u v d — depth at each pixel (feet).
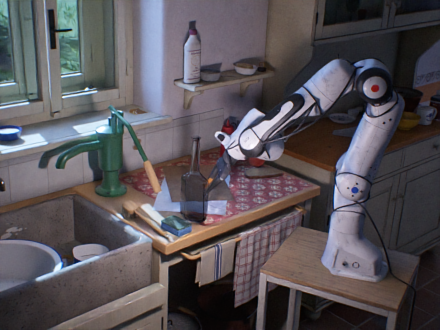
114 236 7.537
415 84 13.450
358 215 7.060
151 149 9.071
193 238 7.304
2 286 7.241
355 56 11.651
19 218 7.659
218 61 9.465
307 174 9.878
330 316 10.817
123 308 6.893
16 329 6.237
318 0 9.188
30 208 7.749
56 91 8.489
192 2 8.804
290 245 7.787
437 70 13.879
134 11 8.998
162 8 8.548
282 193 8.439
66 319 6.616
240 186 8.597
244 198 8.248
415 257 7.655
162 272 7.323
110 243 7.642
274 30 9.805
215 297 9.549
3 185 6.729
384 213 11.025
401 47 12.471
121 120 7.718
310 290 7.055
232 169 9.141
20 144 7.761
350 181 6.669
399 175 10.959
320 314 10.678
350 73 6.535
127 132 8.692
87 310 6.770
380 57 12.198
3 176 7.654
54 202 7.942
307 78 10.917
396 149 10.624
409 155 10.978
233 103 9.950
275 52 9.889
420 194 11.703
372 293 6.894
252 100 10.222
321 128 11.032
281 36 9.729
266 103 10.270
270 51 9.960
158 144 9.131
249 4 9.540
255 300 9.596
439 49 13.660
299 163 9.949
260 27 9.843
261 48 9.999
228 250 7.667
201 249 7.682
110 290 6.903
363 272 7.184
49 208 7.897
